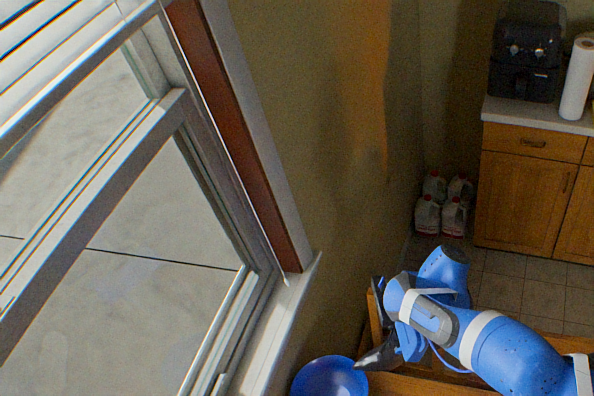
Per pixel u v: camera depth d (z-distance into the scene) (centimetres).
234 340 105.4
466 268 92.2
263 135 86.8
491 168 194.1
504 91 167.1
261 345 110.7
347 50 120.1
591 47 143.7
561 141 174.8
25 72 42.5
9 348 50.8
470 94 214.0
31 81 44.3
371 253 185.7
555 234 220.7
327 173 125.1
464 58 198.5
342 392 128.9
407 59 181.3
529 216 215.0
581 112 165.6
